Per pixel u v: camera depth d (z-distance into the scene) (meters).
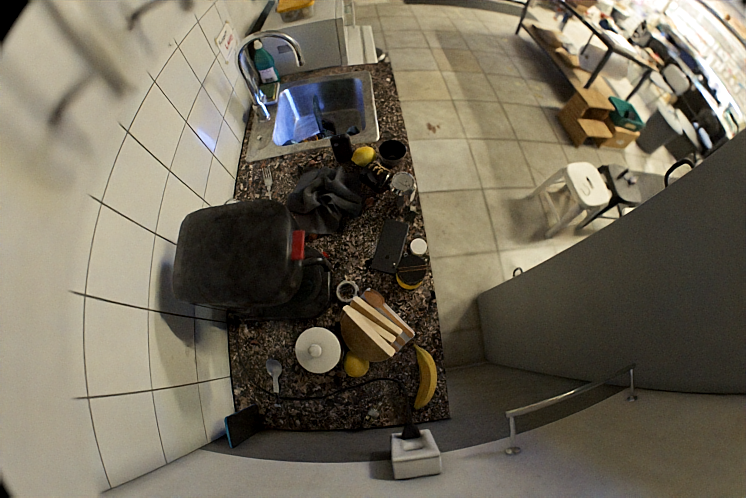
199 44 0.468
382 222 0.743
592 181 1.287
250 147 0.819
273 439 0.529
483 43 2.290
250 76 0.841
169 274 0.452
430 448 0.366
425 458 0.343
